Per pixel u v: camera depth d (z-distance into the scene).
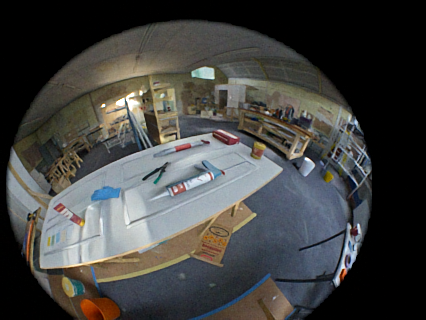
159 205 0.436
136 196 0.474
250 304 0.418
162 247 0.948
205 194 0.460
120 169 0.641
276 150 2.286
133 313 0.363
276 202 1.207
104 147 3.180
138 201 0.454
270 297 0.407
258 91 3.616
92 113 3.099
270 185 1.429
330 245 0.472
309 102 1.568
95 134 4.047
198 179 0.461
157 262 0.834
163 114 1.579
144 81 3.212
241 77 3.618
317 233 0.719
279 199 1.234
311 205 1.053
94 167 2.179
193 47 0.876
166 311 0.445
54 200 0.472
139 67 1.779
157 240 0.333
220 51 0.987
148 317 0.358
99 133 4.100
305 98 1.604
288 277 0.503
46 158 2.252
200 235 1.012
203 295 0.582
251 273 0.675
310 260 0.517
